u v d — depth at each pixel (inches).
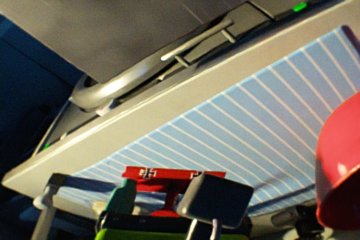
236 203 4.21
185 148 16.35
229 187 4.33
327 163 10.30
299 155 17.00
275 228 26.76
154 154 16.77
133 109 14.17
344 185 14.65
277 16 15.51
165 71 21.07
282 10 16.13
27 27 9.86
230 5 9.41
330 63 11.85
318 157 11.68
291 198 21.42
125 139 15.81
